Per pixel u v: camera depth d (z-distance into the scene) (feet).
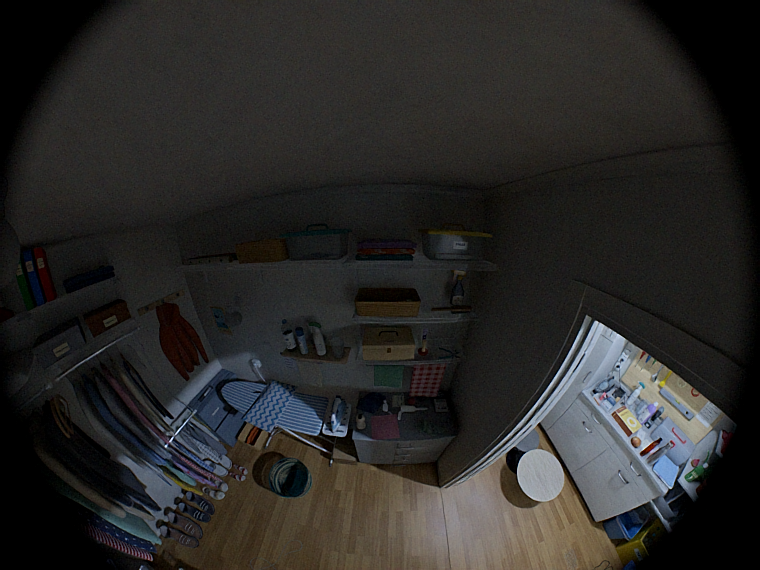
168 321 2.865
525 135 0.732
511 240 2.140
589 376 2.518
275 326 3.940
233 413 4.195
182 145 0.595
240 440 3.645
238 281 3.632
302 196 2.928
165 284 3.045
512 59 0.243
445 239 3.062
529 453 2.656
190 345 3.581
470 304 3.427
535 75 0.264
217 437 3.402
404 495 2.838
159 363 2.489
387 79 0.511
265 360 4.409
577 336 0.988
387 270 3.317
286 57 0.315
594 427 1.656
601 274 0.776
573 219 1.040
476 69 0.360
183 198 1.596
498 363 2.288
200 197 1.837
